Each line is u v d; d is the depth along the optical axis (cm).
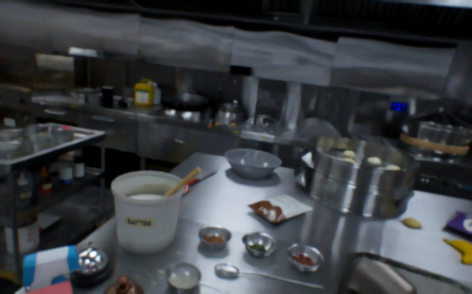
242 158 169.3
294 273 86.8
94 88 373.8
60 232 192.8
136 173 97.2
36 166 194.4
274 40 329.4
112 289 65.0
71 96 321.1
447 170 242.2
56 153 163.0
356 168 122.6
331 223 118.9
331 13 299.7
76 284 72.3
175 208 88.1
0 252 168.8
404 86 315.1
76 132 204.6
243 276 82.9
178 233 99.3
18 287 158.3
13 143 154.2
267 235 96.9
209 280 79.8
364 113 318.6
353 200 125.9
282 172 170.7
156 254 87.4
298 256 93.0
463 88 305.0
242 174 150.3
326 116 327.1
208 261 87.3
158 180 99.5
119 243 88.6
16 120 306.3
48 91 315.9
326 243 104.4
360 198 124.8
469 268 100.3
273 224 112.7
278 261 91.3
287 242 102.0
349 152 163.0
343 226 117.7
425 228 124.5
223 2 316.8
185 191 126.3
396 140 310.7
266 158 168.2
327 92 320.8
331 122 327.5
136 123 282.5
